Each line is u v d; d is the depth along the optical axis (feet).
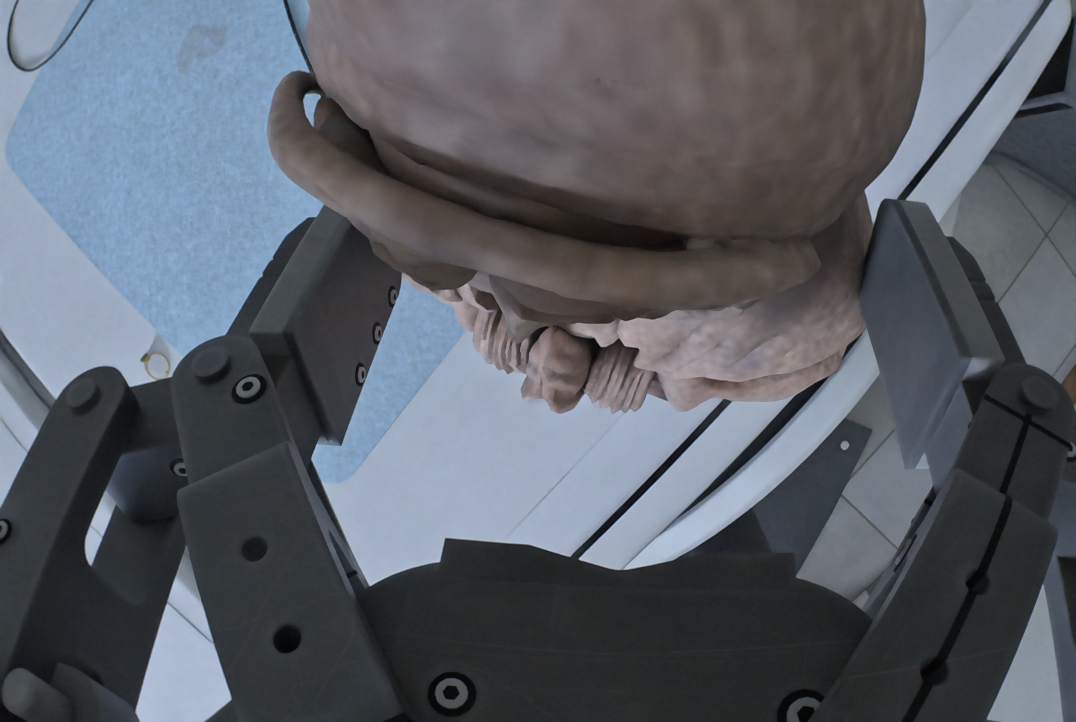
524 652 0.167
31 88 1.197
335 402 0.304
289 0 1.127
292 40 1.142
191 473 0.209
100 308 1.297
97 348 1.316
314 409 0.293
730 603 0.173
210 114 1.181
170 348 1.298
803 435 1.494
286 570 0.165
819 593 0.175
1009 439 0.197
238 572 0.164
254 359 0.246
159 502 0.260
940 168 1.103
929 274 0.265
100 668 0.201
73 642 0.189
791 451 1.506
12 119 1.230
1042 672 2.774
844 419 4.349
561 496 1.287
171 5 1.141
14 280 1.308
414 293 1.218
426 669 0.165
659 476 1.708
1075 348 4.123
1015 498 0.181
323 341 0.289
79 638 0.192
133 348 1.307
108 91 1.186
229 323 1.260
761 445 1.625
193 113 1.183
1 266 1.305
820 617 0.167
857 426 4.350
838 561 4.595
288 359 0.269
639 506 1.275
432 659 0.167
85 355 1.323
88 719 0.165
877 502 4.486
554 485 1.281
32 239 1.283
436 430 1.279
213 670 1.439
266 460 0.192
